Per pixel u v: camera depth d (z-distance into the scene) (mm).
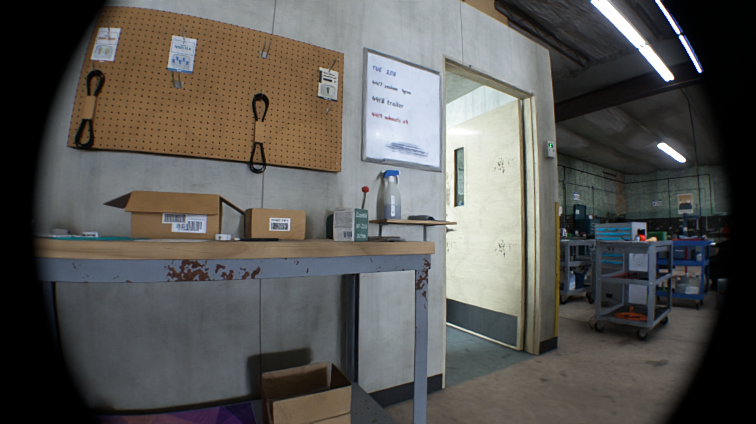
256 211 1059
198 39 1165
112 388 1005
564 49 4545
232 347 1246
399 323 1661
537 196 2344
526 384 1807
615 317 2738
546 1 3495
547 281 2356
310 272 794
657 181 9744
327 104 1443
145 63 1067
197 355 1177
